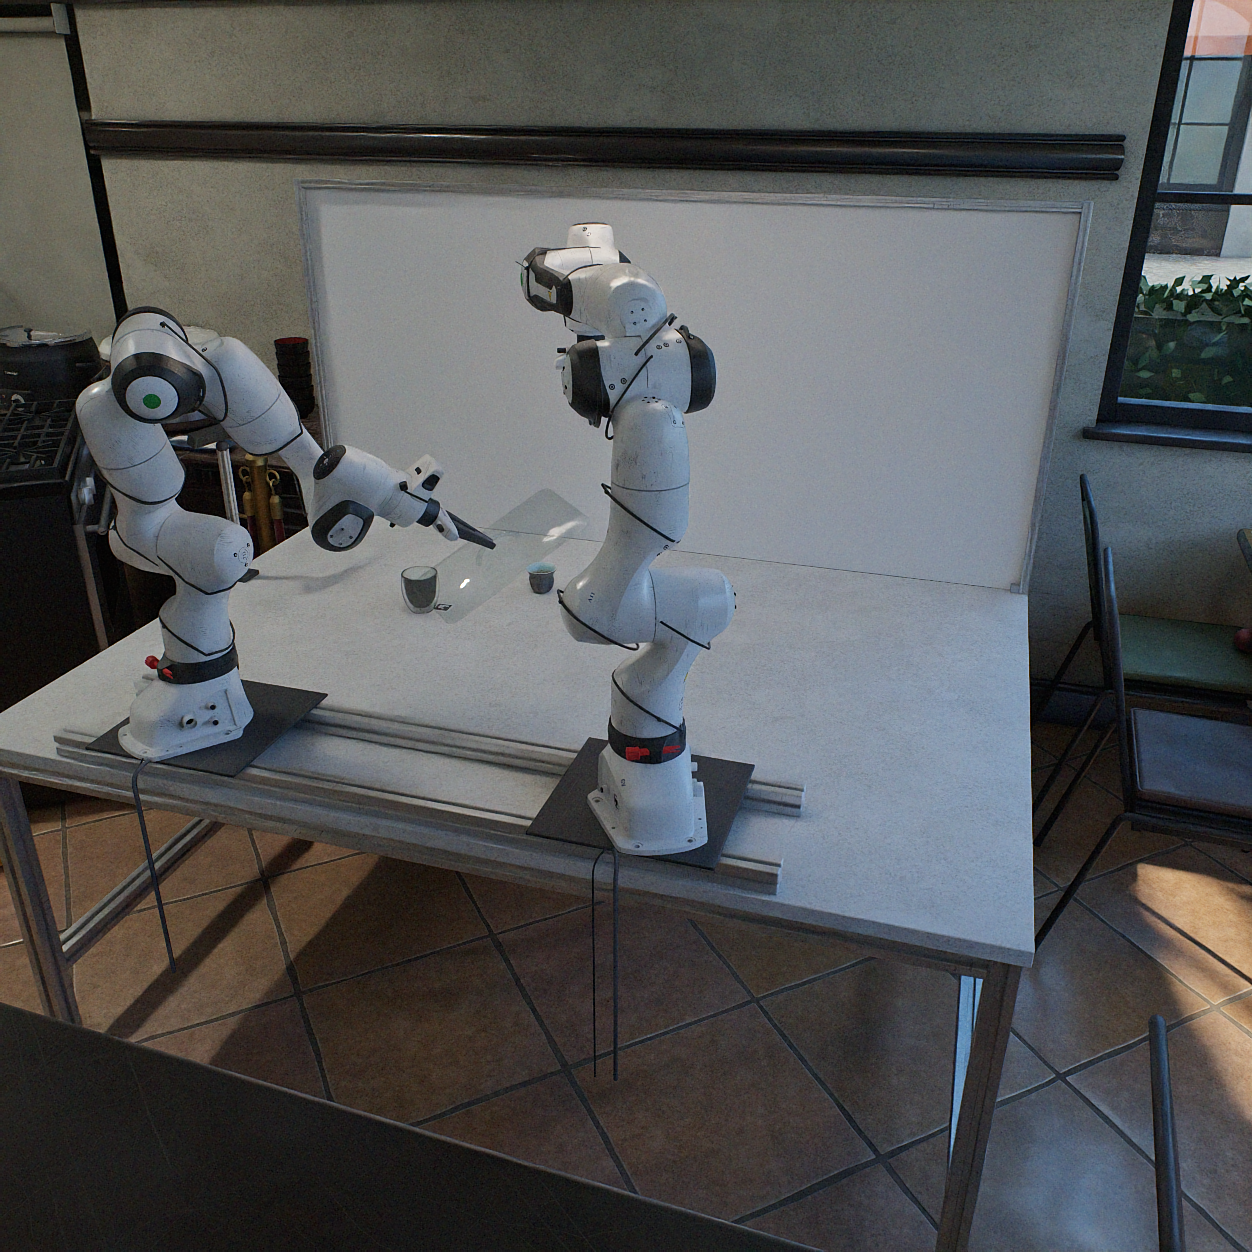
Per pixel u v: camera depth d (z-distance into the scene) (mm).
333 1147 300
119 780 1953
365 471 1858
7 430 3128
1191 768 2485
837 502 2719
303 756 1991
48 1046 331
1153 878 2883
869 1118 2202
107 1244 274
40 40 3780
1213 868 2922
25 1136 302
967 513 2637
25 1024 338
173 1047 2356
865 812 1844
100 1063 325
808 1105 2230
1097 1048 2367
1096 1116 2209
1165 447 3177
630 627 1608
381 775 1936
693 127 3240
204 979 2537
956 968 1605
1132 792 2500
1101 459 3245
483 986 2522
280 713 2035
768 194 2463
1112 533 3318
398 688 2219
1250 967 2590
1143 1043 2380
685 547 2887
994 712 2146
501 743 1956
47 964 2251
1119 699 2368
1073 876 2889
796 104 3129
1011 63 2926
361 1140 302
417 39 3393
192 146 3752
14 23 3741
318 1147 300
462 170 3510
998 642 2421
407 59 3427
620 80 3253
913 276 2462
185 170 3820
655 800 1668
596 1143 2146
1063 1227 1992
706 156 3239
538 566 2660
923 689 2227
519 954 2616
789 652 2372
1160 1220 1033
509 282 2740
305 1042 2371
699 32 3135
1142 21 2801
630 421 1509
